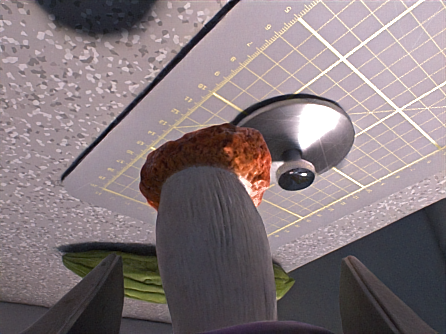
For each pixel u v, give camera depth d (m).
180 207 0.108
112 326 0.085
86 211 0.267
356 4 0.151
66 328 0.065
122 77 0.177
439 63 0.178
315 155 0.213
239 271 0.095
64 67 0.170
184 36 0.161
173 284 0.099
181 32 0.160
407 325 0.065
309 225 0.298
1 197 0.248
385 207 0.287
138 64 0.171
